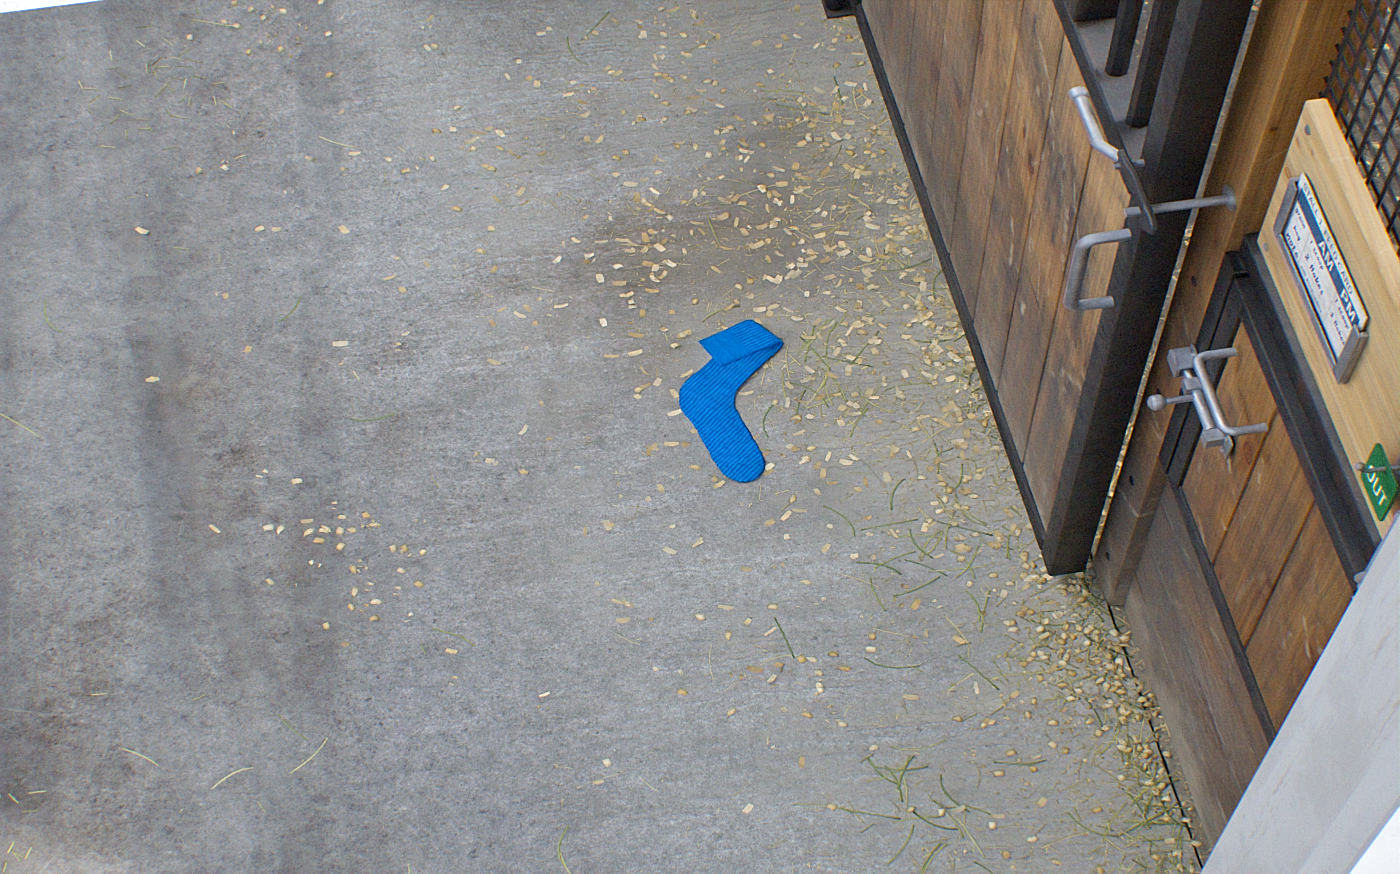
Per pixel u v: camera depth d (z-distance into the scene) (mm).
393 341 4493
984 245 4160
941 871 4019
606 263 4565
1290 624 3270
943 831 4050
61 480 4369
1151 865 4019
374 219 4615
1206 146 3033
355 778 4104
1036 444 4113
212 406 4435
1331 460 3001
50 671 4200
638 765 4109
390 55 4790
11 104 4747
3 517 4336
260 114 4729
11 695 4180
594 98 4737
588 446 4388
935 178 4416
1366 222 2705
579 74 4764
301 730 4145
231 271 4566
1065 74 3407
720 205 4621
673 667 4190
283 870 4032
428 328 4505
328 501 4344
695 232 4594
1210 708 3839
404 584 4268
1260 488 3262
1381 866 2007
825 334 4489
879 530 4305
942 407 4417
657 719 4147
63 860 4045
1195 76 2889
